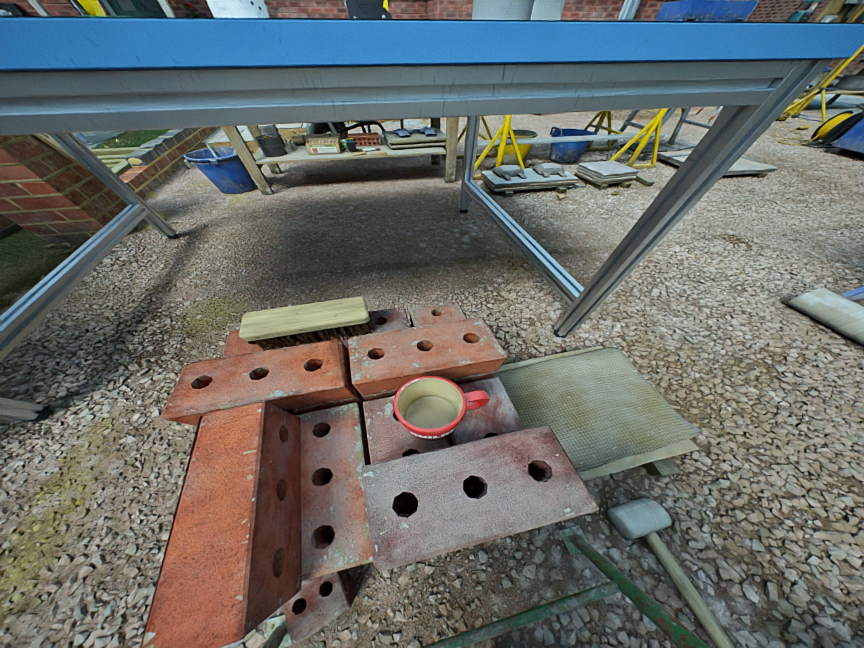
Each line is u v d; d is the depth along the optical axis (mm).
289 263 1320
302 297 1144
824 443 740
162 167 2076
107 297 1152
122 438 745
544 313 1082
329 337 461
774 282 1216
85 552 582
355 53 245
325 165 2303
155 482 673
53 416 791
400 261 1331
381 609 524
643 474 683
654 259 1334
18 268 1279
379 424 376
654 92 329
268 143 1691
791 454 718
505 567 567
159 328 1027
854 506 640
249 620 192
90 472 687
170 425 772
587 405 698
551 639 494
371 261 1331
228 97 267
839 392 844
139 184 1832
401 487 272
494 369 422
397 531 248
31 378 881
